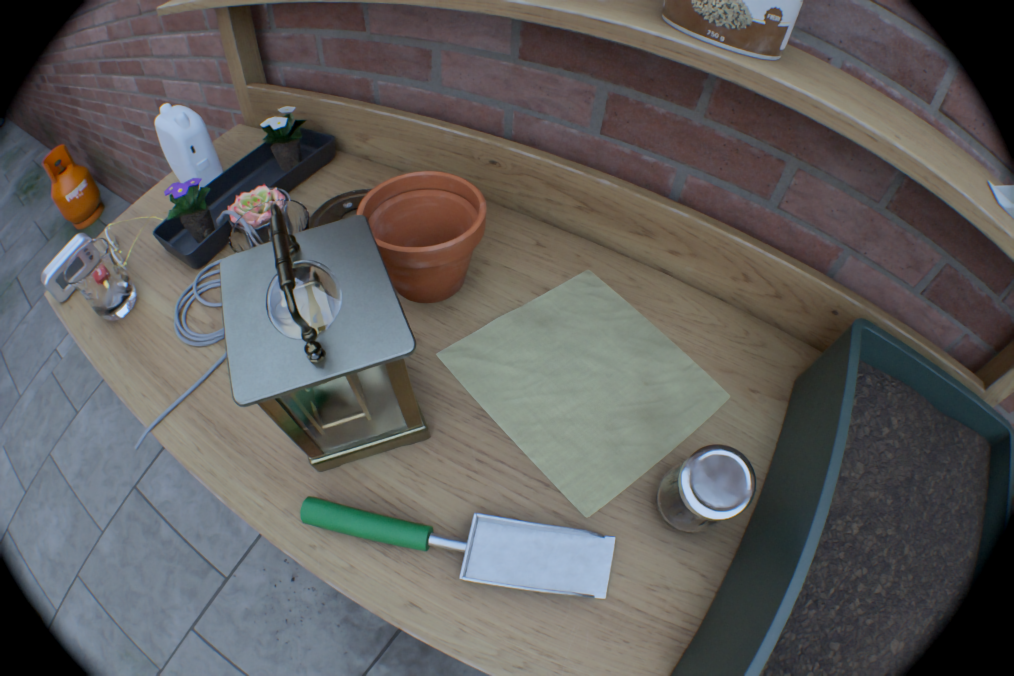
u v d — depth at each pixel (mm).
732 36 252
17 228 1898
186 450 425
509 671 328
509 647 341
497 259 576
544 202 589
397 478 427
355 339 305
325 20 568
